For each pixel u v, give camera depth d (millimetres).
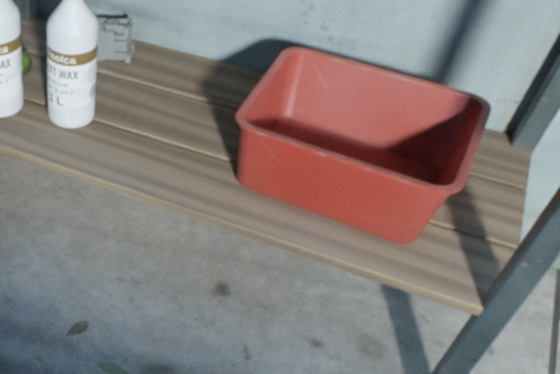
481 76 1188
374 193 1008
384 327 1265
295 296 1320
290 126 1244
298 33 1296
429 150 1157
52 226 1468
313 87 1206
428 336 1248
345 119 1206
